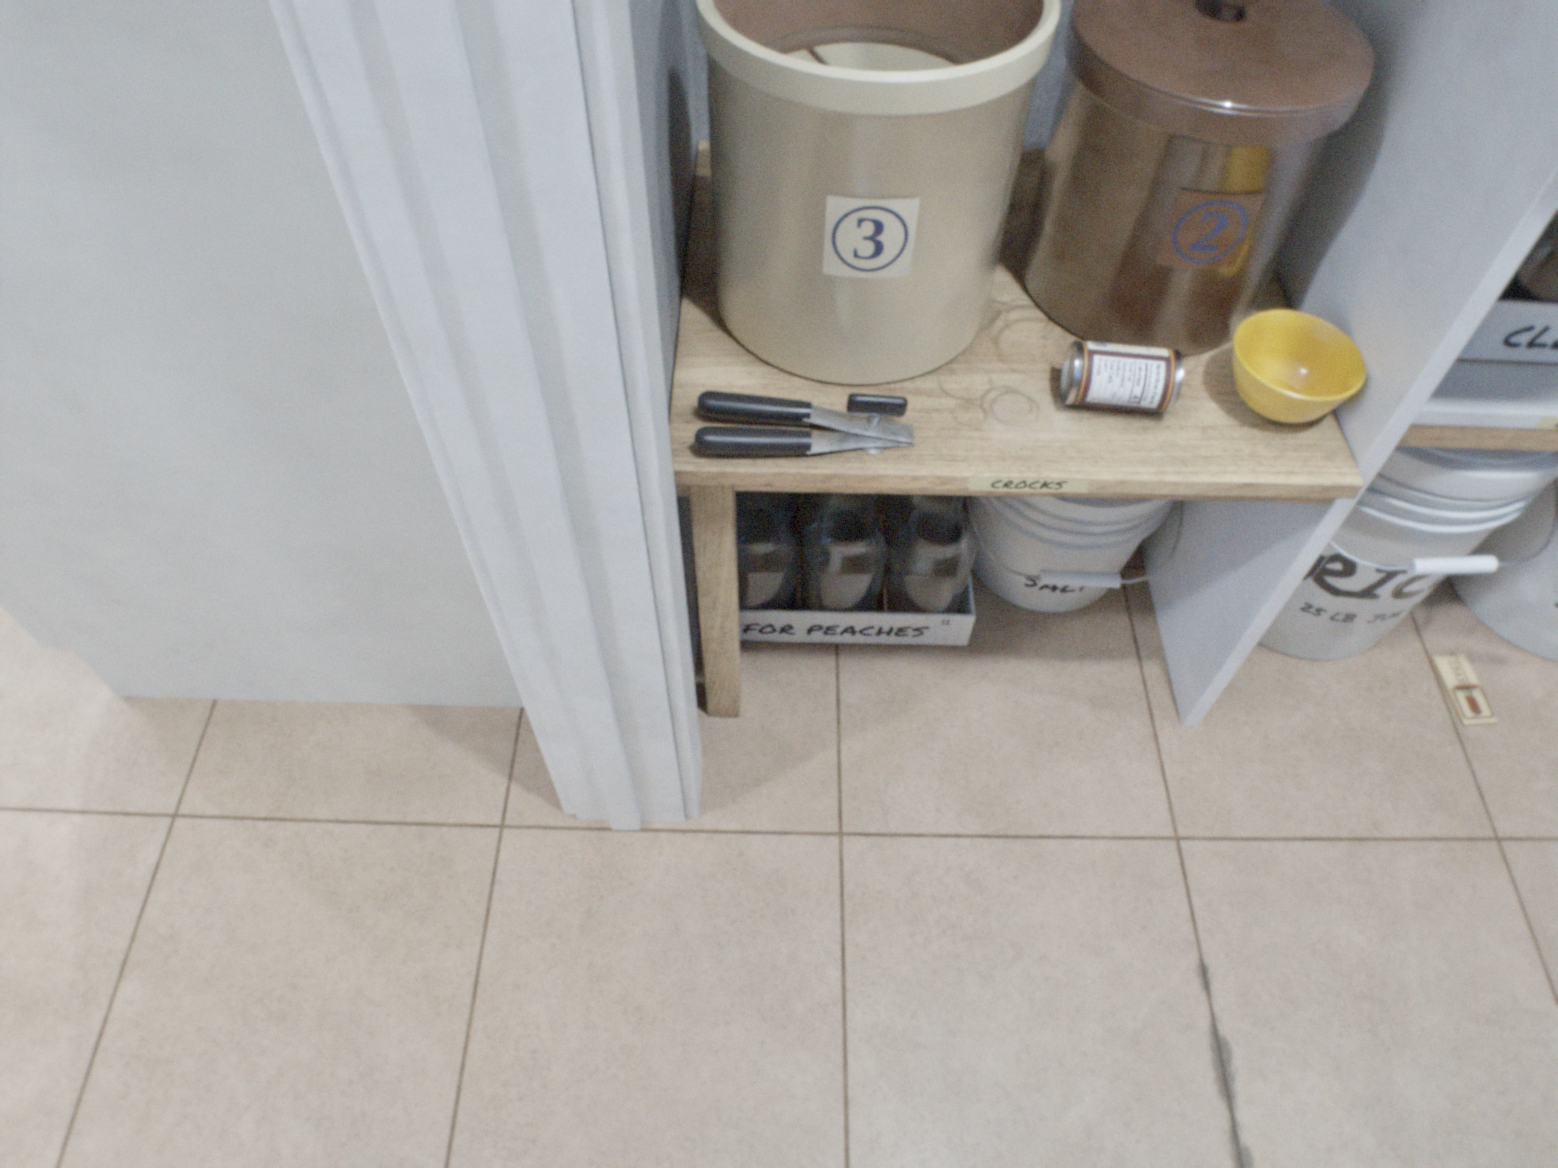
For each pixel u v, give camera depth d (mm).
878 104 687
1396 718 1241
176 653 1157
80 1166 948
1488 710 1241
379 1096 992
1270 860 1138
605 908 1103
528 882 1119
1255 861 1137
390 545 988
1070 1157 967
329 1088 995
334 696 1230
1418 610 1334
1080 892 1117
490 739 1217
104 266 725
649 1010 1043
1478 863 1135
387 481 912
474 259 538
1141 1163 963
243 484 918
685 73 979
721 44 714
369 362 798
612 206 529
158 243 709
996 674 1274
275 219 693
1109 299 896
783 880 1123
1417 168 776
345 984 1053
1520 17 658
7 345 786
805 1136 977
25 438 872
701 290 979
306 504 940
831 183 747
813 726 1231
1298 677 1274
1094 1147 972
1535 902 1108
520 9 443
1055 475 849
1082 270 895
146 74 608
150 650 1153
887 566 1338
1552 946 1080
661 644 871
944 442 869
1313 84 739
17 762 1191
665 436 734
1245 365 847
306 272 729
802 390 903
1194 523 1207
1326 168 912
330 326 769
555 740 1004
